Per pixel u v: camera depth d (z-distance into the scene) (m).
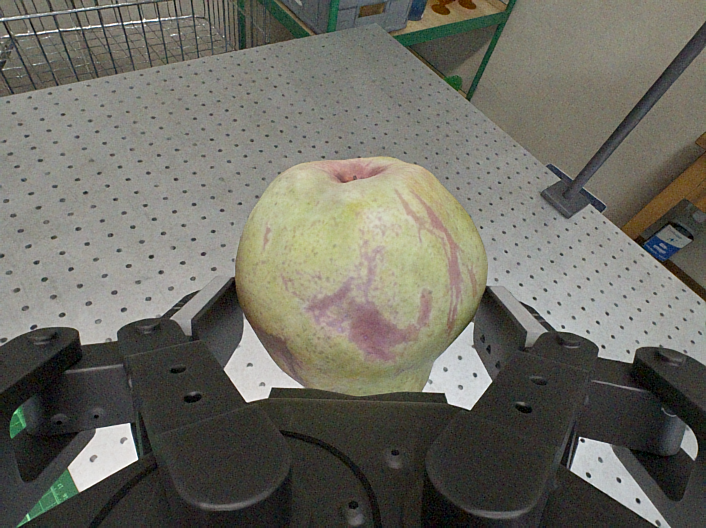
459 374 0.485
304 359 0.114
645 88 1.347
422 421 0.066
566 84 1.529
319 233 0.105
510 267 0.592
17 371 0.074
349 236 0.102
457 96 0.806
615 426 0.089
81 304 0.442
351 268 0.102
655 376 0.082
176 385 0.063
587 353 0.089
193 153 0.590
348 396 0.074
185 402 0.059
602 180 1.577
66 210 0.500
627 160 1.480
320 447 0.060
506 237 0.623
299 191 0.110
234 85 0.690
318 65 0.769
